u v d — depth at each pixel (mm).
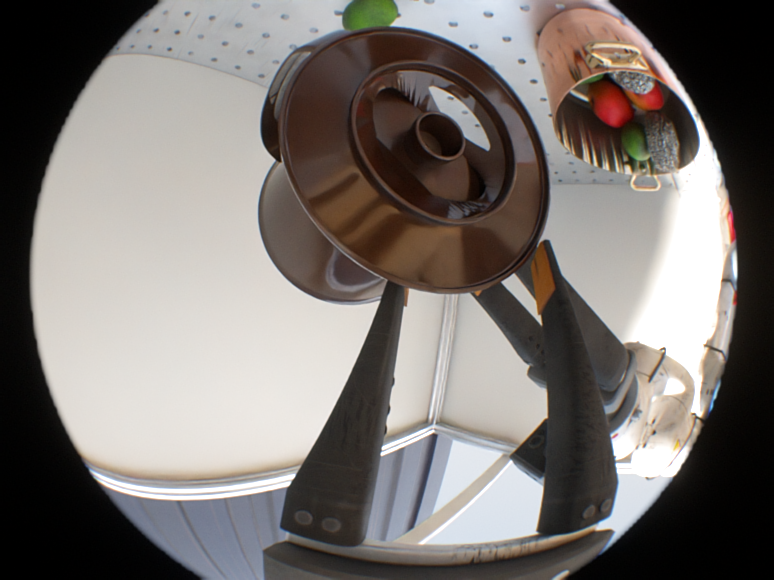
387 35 92
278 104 160
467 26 261
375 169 94
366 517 55
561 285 89
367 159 85
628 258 544
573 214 659
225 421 413
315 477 56
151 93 275
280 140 76
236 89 392
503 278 100
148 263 326
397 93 105
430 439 1172
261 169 454
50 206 156
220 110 380
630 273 538
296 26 281
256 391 462
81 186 214
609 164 320
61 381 166
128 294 301
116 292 285
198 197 379
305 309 536
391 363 81
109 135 236
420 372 805
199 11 190
